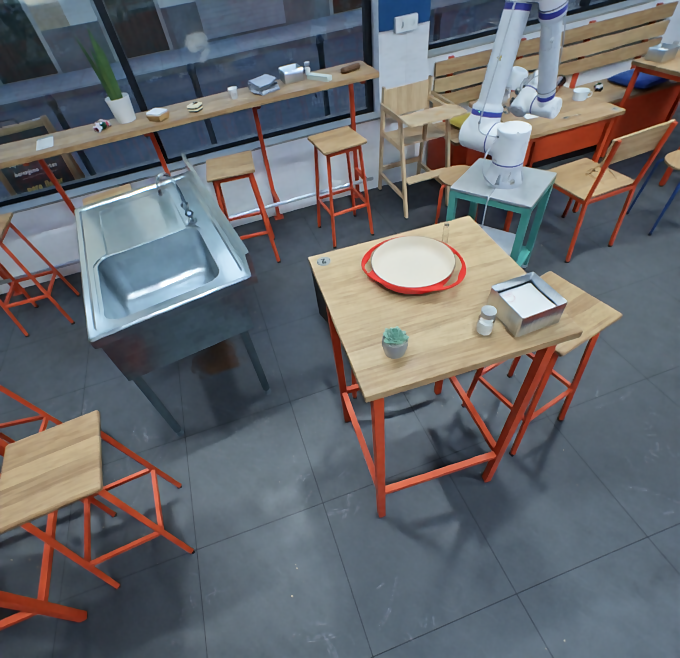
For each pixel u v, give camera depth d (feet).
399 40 9.505
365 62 10.046
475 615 4.926
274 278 9.771
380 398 3.258
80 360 8.690
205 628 5.161
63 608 5.012
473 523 5.625
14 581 5.821
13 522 3.852
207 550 5.795
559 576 5.092
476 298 3.759
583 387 6.838
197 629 5.163
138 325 5.134
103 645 5.171
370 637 4.902
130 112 8.350
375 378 3.291
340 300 3.955
